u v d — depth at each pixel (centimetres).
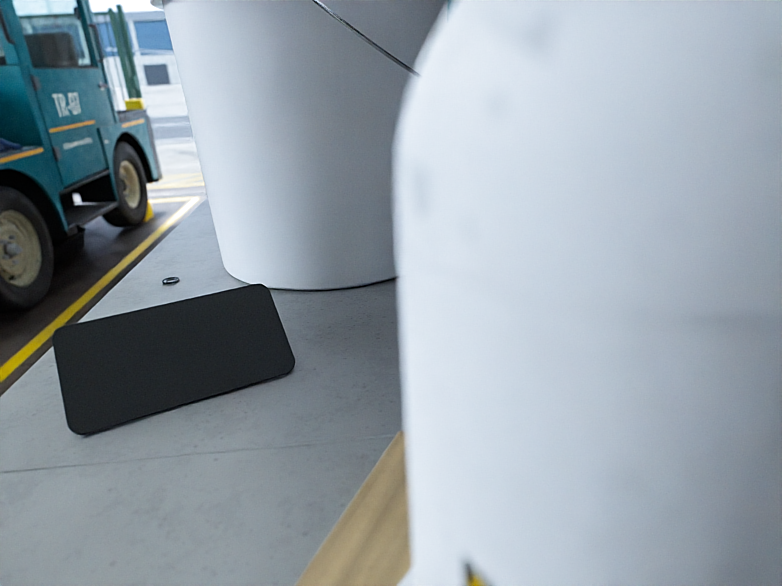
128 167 419.4
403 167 9.3
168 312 38.7
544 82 6.5
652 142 5.9
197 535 25.8
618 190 6.2
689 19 5.5
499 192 7.1
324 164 47.7
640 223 6.2
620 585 8.5
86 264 345.8
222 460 30.7
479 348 8.3
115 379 35.4
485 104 7.1
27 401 37.5
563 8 6.3
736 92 5.5
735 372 6.7
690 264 6.2
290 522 26.2
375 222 51.4
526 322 7.5
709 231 6.0
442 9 50.4
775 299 6.2
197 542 25.4
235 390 37.4
